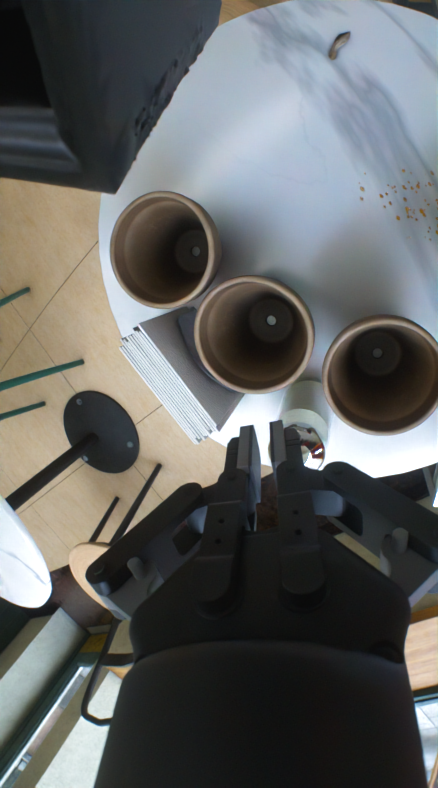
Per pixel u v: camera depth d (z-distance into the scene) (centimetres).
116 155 7.6
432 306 35.0
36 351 150.5
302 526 11.0
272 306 40.5
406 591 9.1
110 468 159.9
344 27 25.3
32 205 123.0
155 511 14.2
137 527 13.6
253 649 6.0
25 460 183.8
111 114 6.4
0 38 7.2
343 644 7.8
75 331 139.3
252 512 15.4
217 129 34.5
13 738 162.6
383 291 36.3
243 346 40.6
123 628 163.2
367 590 9.0
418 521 10.3
